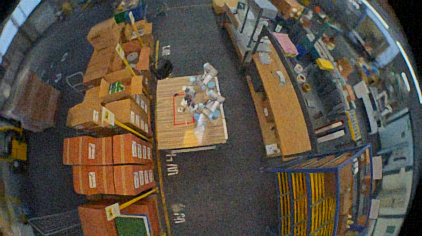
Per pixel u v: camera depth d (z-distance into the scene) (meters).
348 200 0.915
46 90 2.211
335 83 2.260
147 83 2.606
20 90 1.185
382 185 1.791
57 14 4.221
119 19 2.446
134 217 1.580
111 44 2.206
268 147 2.369
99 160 1.546
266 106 2.410
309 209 1.068
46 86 2.192
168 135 1.731
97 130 1.819
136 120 1.971
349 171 0.989
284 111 1.823
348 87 1.967
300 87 1.202
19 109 1.213
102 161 1.545
